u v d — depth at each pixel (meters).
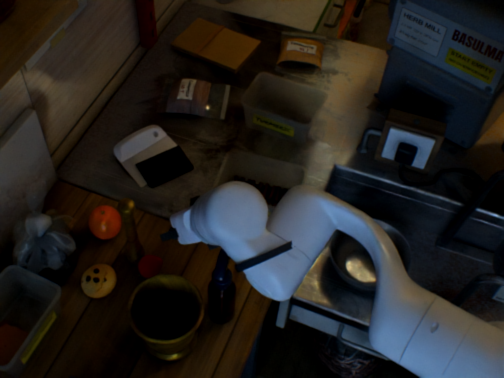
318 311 1.153
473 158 1.207
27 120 1.036
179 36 1.457
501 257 0.976
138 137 1.232
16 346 0.969
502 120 1.271
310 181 1.181
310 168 1.202
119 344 0.977
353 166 1.203
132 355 0.965
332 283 1.169
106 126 1.293
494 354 0.566
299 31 1.482
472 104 1.133
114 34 1.277
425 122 1.118
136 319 0.907
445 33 1.085
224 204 0.679
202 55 1.409
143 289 0.933
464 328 0.587
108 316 1.010
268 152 1.232
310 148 1.236
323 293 1.156
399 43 1.174
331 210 0.690
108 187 1.187
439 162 1.203
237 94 1.345
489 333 0.583
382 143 1.168
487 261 1.182
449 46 1.095
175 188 1.180
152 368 0.950
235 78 1.379
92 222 1.075
